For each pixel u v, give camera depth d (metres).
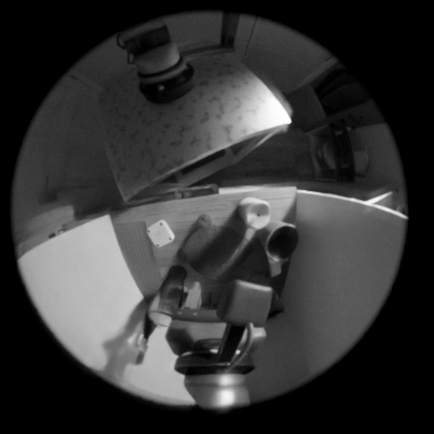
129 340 0.217
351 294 0.087
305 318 0.222
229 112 0.263
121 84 0.218
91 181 0.637
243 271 0.401
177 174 1.060
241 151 0.720
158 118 0.265
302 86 0.604
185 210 0.358
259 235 0.349
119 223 0.365
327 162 0.898
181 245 0.380
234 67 0.217
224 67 0.219
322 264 0.220
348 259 0.131
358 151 0.399
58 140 0.241
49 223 0.245
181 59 0.137
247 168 1.188
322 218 0.233
